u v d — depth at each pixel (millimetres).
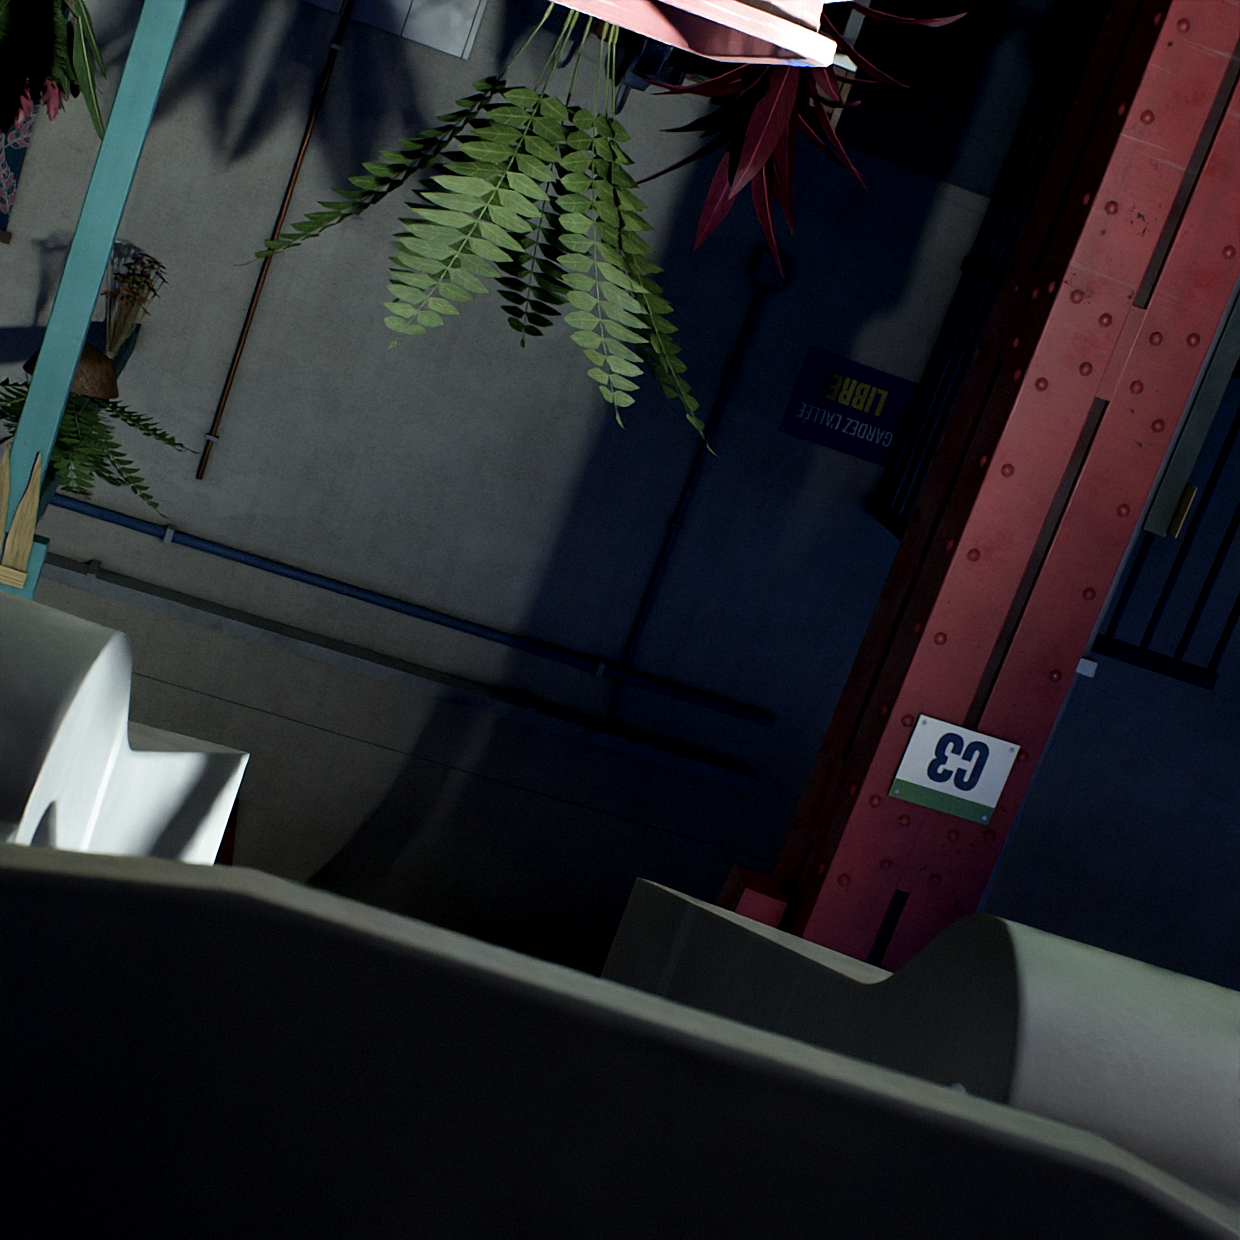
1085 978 111
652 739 7467
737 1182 65
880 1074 67
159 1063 63
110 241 3955
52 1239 63
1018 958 111
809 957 139
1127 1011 111
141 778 129
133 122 3904
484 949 65
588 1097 64
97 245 3954
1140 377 3795
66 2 4581
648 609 7389
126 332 6234
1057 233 3819
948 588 3854
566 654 7353
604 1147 64
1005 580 3864
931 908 4018
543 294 4710
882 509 7259
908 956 4039
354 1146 64
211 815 166
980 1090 110
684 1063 64
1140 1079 108
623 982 175
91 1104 63
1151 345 3781
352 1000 63
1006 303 3964
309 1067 63
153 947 62
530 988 63
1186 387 3810
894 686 3927
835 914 3997
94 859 64
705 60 4816
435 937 65
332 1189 64
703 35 1307
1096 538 3864
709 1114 64
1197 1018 112
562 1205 64
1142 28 3718
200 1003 63
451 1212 64
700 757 7462
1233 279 3768
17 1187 63
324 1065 63
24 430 4026
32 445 4035
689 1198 65
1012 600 3877
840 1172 65
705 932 159
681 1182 65
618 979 176
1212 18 3641
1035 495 3828
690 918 163
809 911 4001
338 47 6760
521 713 7280
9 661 103
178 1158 63
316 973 63
